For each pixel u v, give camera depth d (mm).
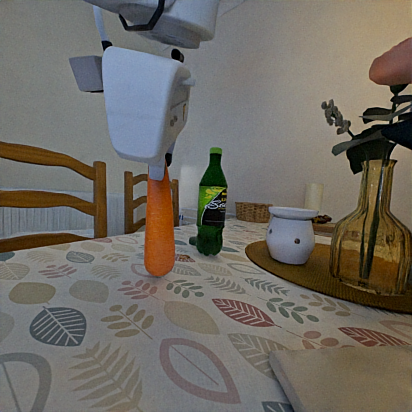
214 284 272
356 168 340
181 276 291
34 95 1164
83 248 384
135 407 111
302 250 349
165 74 124
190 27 161
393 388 120
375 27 923
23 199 511
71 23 1280
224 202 391
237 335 174
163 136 142
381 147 291
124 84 124
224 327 184
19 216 1101
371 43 932
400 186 875
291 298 248
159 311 201
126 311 197
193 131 1616
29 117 1155
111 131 137
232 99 1392
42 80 1188
